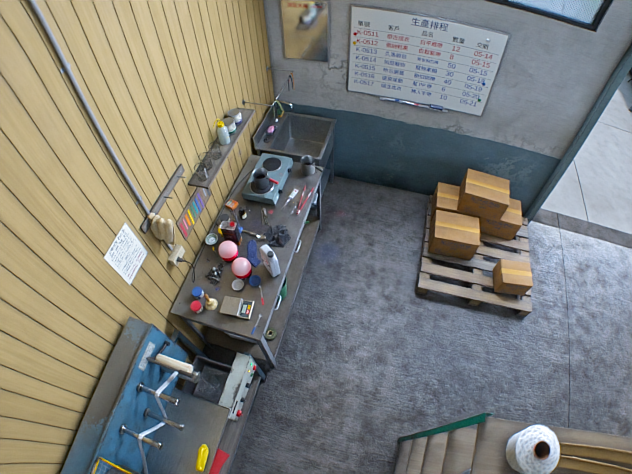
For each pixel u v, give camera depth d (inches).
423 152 133.47
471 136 120.57
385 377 111.62
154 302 82.79
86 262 57.71
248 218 105.25
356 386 110.34
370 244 139.10
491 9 82.32
